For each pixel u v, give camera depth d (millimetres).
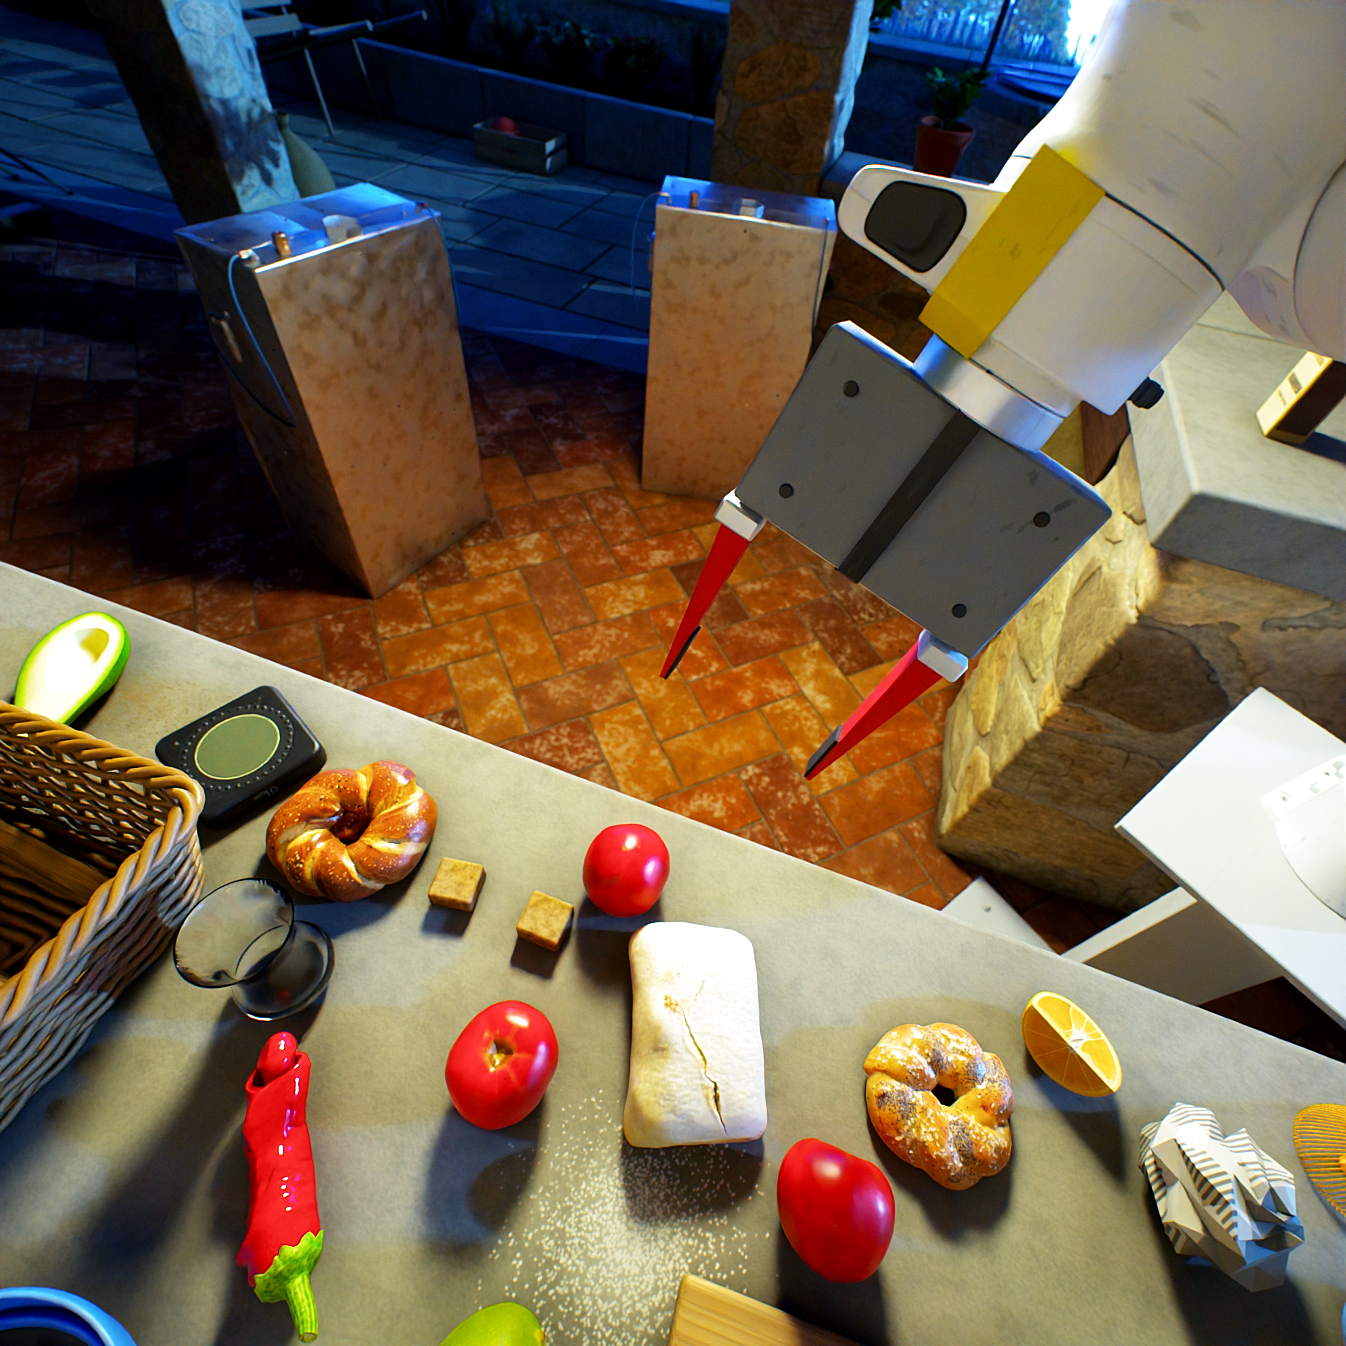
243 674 585
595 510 2179
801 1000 465
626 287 3265
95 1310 323
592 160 4301
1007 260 220
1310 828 678
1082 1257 394
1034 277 220
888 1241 350
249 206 2856
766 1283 372
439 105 4375
